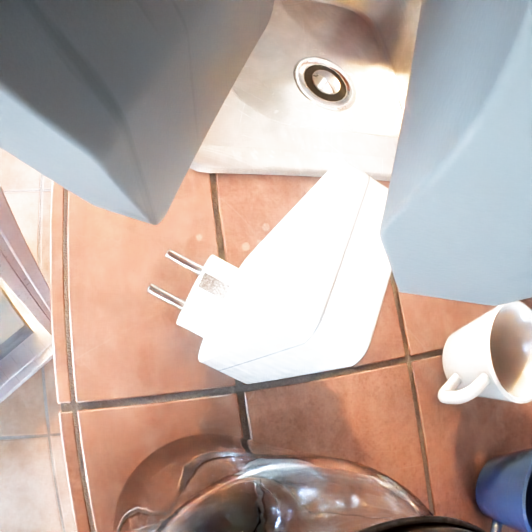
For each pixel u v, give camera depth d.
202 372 0.220
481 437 0.271
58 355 0.197
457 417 0.269
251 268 0.187
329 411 0.238
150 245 0.230
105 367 0.203
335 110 0.527
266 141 0.275
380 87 0.576
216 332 0.189
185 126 0.064
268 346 0.127
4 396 0.791
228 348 0.150
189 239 0.239
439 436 0.259
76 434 0.189
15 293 0.428
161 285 0.226
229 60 0.074
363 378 0.252
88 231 0.220
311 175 0.281
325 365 0.123
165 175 0.063
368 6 0.607
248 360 0.154
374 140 0.310
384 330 0.267
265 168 0.267
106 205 0.062
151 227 0.233
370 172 0.297
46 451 0.899
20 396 0.915
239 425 0.218
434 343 0.279
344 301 0.113
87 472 0.184
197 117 0.068
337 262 0.116
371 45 0.602
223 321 0.186
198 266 0.203
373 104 0.558
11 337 0.743
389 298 0.276
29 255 0.384
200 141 0.074
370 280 0.118
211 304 0.186
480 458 0.266
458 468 0.257
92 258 0.216
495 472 0.242
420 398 0.262
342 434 0.237
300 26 0.559
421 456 0.250
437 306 0.289
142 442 0.198
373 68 0.584
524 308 0.248
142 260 0.226
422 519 0.065
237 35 0.073
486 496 0.239
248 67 0.500
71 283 0.209
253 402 0.225
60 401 0.191
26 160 0.051
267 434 0.222
